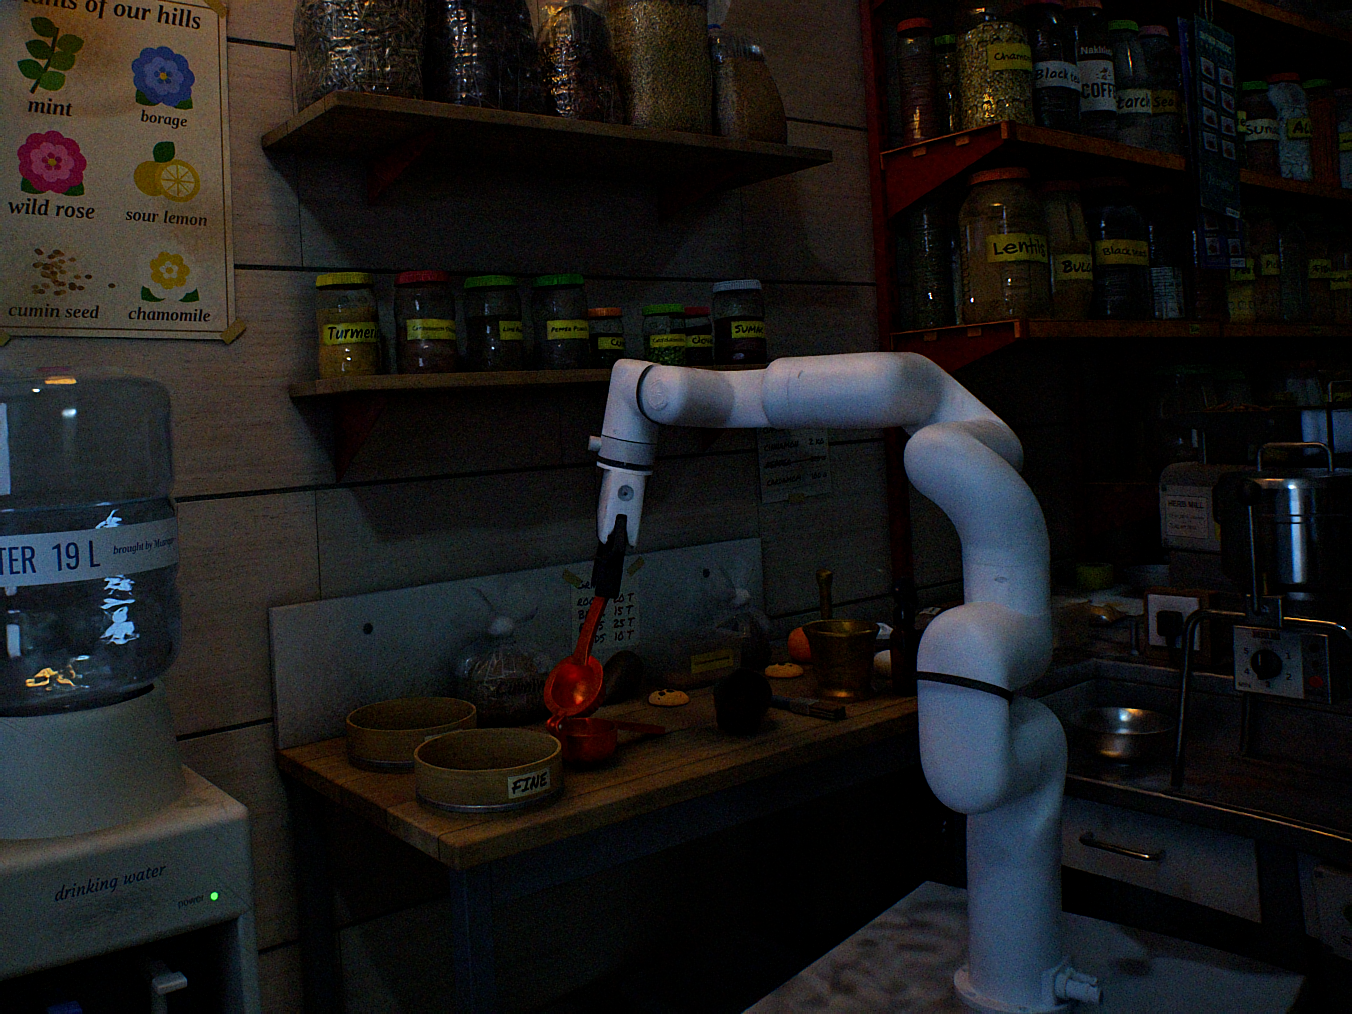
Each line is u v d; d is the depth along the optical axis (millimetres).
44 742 1153
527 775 1311
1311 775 1587
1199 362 3202
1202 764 1665
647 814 1403
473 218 1862
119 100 1550
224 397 1621
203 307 1605
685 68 1849
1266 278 2827
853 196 2380
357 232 1745
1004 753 1079
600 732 1518
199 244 1605
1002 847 1142
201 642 1593
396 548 1765
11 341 1468
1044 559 1141
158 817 1187
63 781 1152
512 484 1888
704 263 2143
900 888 2402
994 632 1091
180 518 1581
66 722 1162
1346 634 1366
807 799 1559
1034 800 1147
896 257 2451
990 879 1150
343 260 1730
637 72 1837
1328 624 1382
